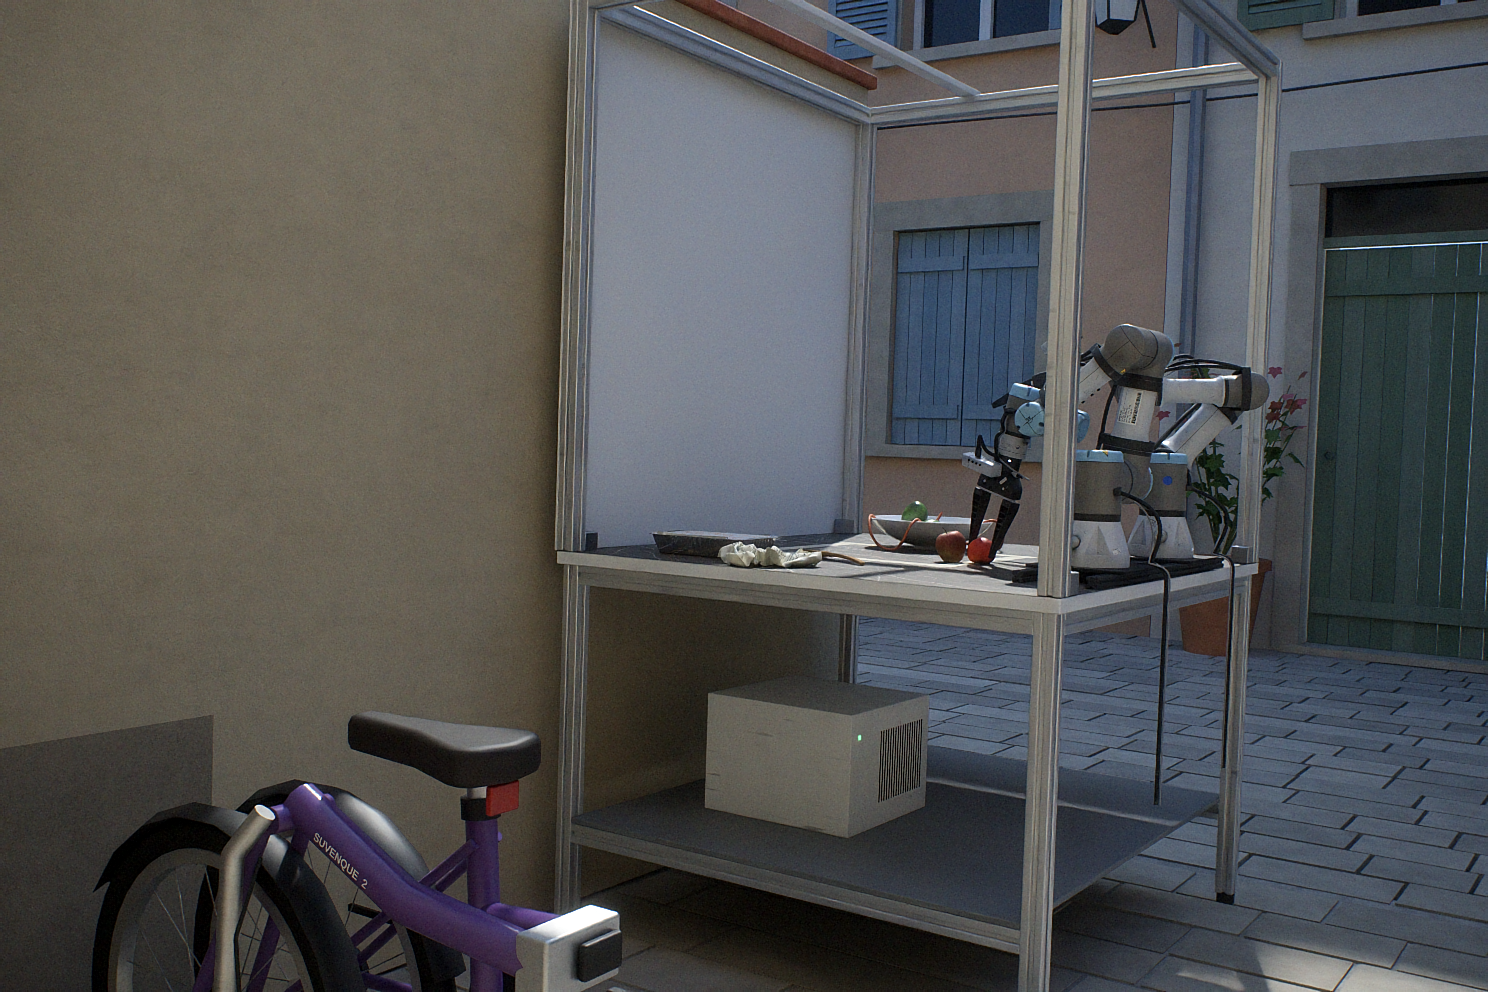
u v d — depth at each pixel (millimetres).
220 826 1676
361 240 2439
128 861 1792
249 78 2239
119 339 2080
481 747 1514
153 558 2143
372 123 2446
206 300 2196
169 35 2121
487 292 2695
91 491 2056
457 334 2636
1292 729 5188
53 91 1979
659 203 2995
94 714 2077
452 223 2612
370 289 2461
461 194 2626
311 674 2399
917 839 2713
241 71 2227
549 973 1444
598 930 1505
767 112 3308
